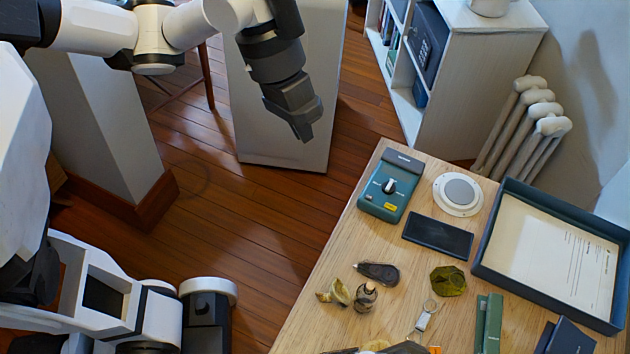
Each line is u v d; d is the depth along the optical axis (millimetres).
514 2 1543
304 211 1874
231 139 2078
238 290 1663
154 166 1670
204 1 579
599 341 843
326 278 911
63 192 1871
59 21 615
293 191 1928
